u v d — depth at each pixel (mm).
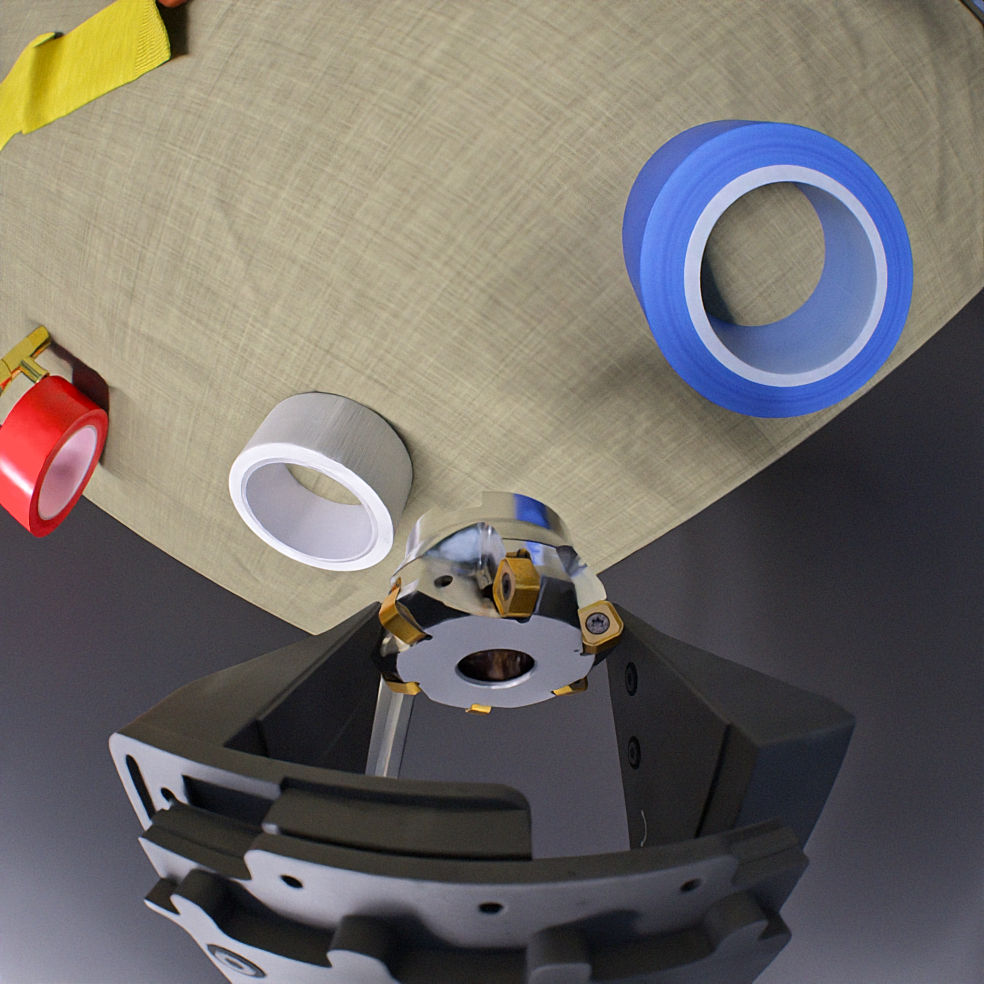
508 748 295
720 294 175
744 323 182
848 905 73
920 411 152
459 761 330
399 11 99
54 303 196
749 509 234
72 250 169
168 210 162
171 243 176
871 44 58
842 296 140
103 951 109
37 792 176
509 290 190
